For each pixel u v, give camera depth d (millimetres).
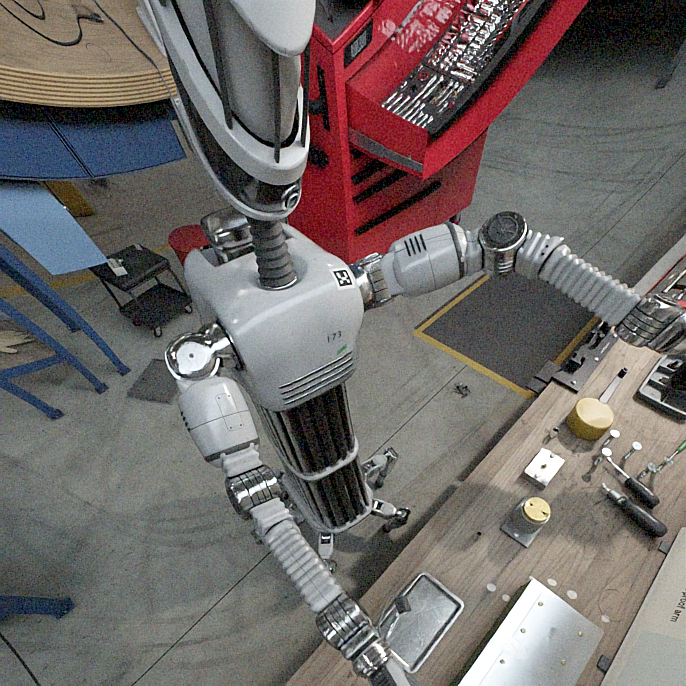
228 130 433
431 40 1997
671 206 2962
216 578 1637
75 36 1760
